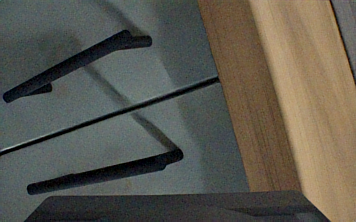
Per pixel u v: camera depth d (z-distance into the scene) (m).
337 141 0.316
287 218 0.161
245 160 0.302
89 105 0.419
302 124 0.290
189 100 0.349
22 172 0.506
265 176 0.294
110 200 0.180
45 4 0.441
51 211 0.166
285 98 0.283
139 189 0.395
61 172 0.460
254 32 0.285
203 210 0.105
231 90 0.301
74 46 0.422
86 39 0.410
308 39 0.318
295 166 0.280
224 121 0.333
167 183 0.374
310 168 0.286
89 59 0.353
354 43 0.362
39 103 0.467
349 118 0.334
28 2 0.458
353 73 0.351
